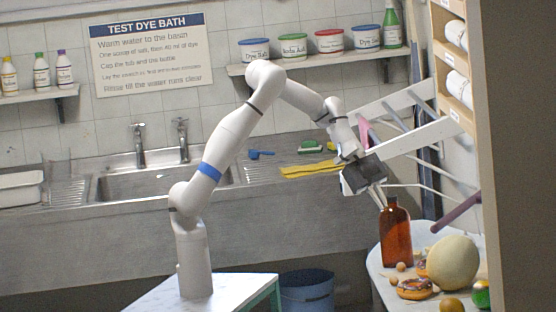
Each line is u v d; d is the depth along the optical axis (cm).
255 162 610.2
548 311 256.6
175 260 572.2
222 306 428.3
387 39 612.1
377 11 620.8
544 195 252.5
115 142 623.0
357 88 626.5
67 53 614.2
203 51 617.9
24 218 563.9
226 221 570.8
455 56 438.6
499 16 246.0
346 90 626.3
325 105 460.9
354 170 453.8
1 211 574.8
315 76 624.1
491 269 263.3
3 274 568.1
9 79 600.7
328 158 602.3
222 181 619.7
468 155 513.6
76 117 619.7
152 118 622.2
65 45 613.5
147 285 637.0
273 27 618.8
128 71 617.1
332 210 573.2
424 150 576.5
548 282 255.6
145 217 568.0
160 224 569.0
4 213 571.0
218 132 434.8
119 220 567.5
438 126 492.3
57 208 566.4
